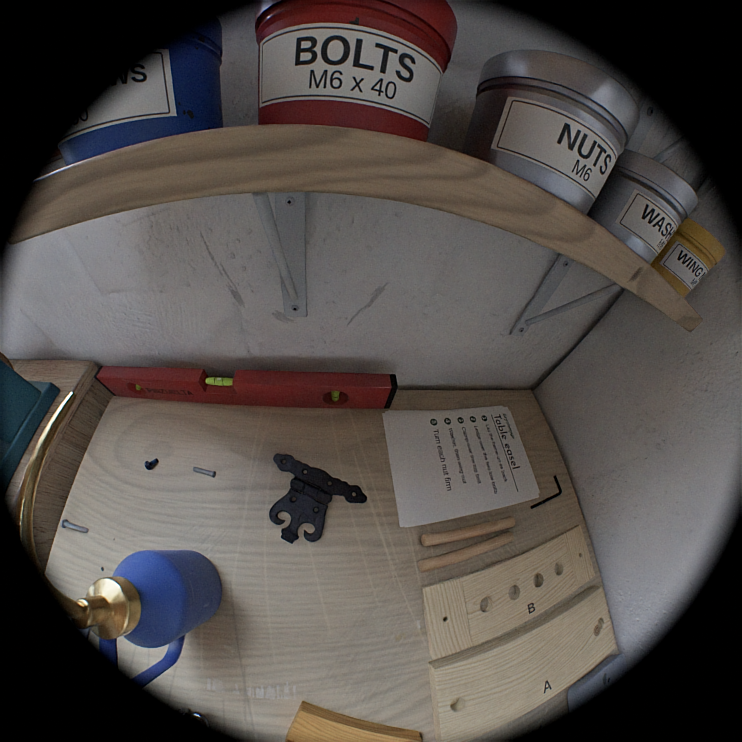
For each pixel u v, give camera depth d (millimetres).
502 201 59
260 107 52
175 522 173
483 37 57
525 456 295
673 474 142
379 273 209
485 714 82
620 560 173
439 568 196
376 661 128
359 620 154
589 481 261
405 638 145
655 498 156
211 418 260
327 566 185
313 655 125
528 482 269
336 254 189
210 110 53
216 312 215
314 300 227
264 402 279
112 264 142
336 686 107
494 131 64
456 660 123
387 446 282
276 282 207
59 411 61
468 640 139
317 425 285
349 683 110
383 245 186
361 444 279
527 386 406
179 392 246
